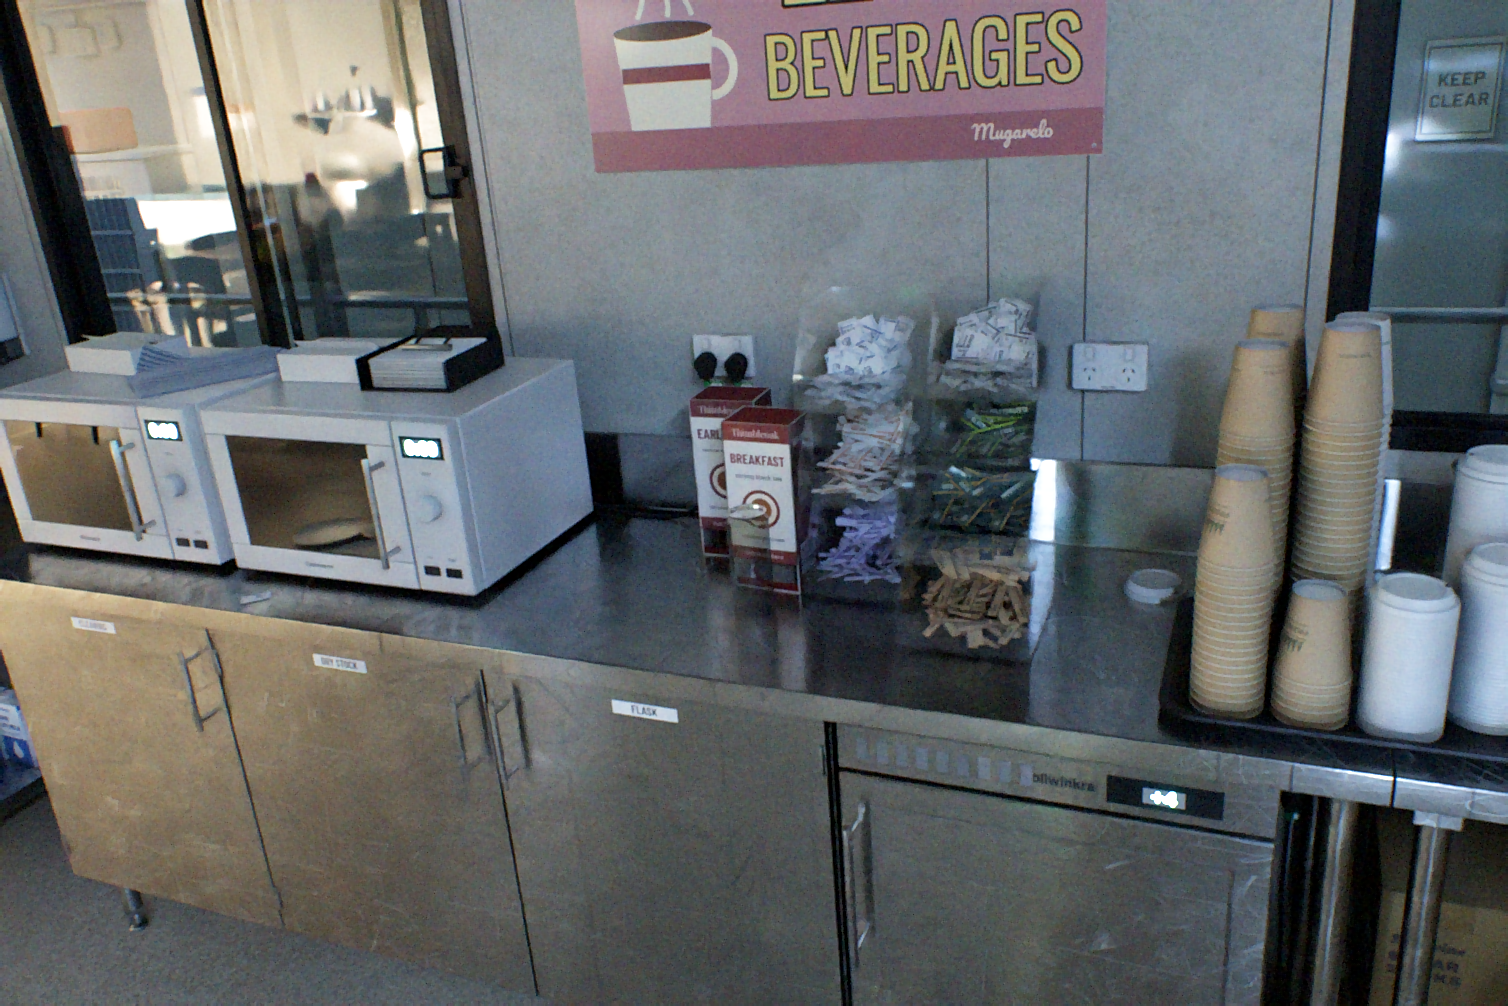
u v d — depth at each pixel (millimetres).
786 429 1871
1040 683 1648
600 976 2080
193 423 2155
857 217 2025
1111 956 1636
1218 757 1469
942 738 1611
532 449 2143
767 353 2178
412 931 2234
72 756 2456
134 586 2208
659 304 2227
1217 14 1720
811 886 1827
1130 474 1987
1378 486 1565
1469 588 1428
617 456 2365
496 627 1936
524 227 2279
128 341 2439
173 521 2240
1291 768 1438
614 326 2280
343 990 2477
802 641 1813
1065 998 1689
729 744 1791
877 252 2033
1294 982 2126
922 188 1967
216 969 2565
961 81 1879
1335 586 1482
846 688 1675
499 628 1932
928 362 2067
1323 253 1776
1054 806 1592
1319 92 1705
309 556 2135
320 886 2293
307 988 2490
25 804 3216
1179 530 1989
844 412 2003
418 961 2259
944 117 1908
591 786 1930
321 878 2283
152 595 2163
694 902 1933
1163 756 1497
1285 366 1469
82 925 2734
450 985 2466
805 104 1985
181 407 2138
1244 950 1554
